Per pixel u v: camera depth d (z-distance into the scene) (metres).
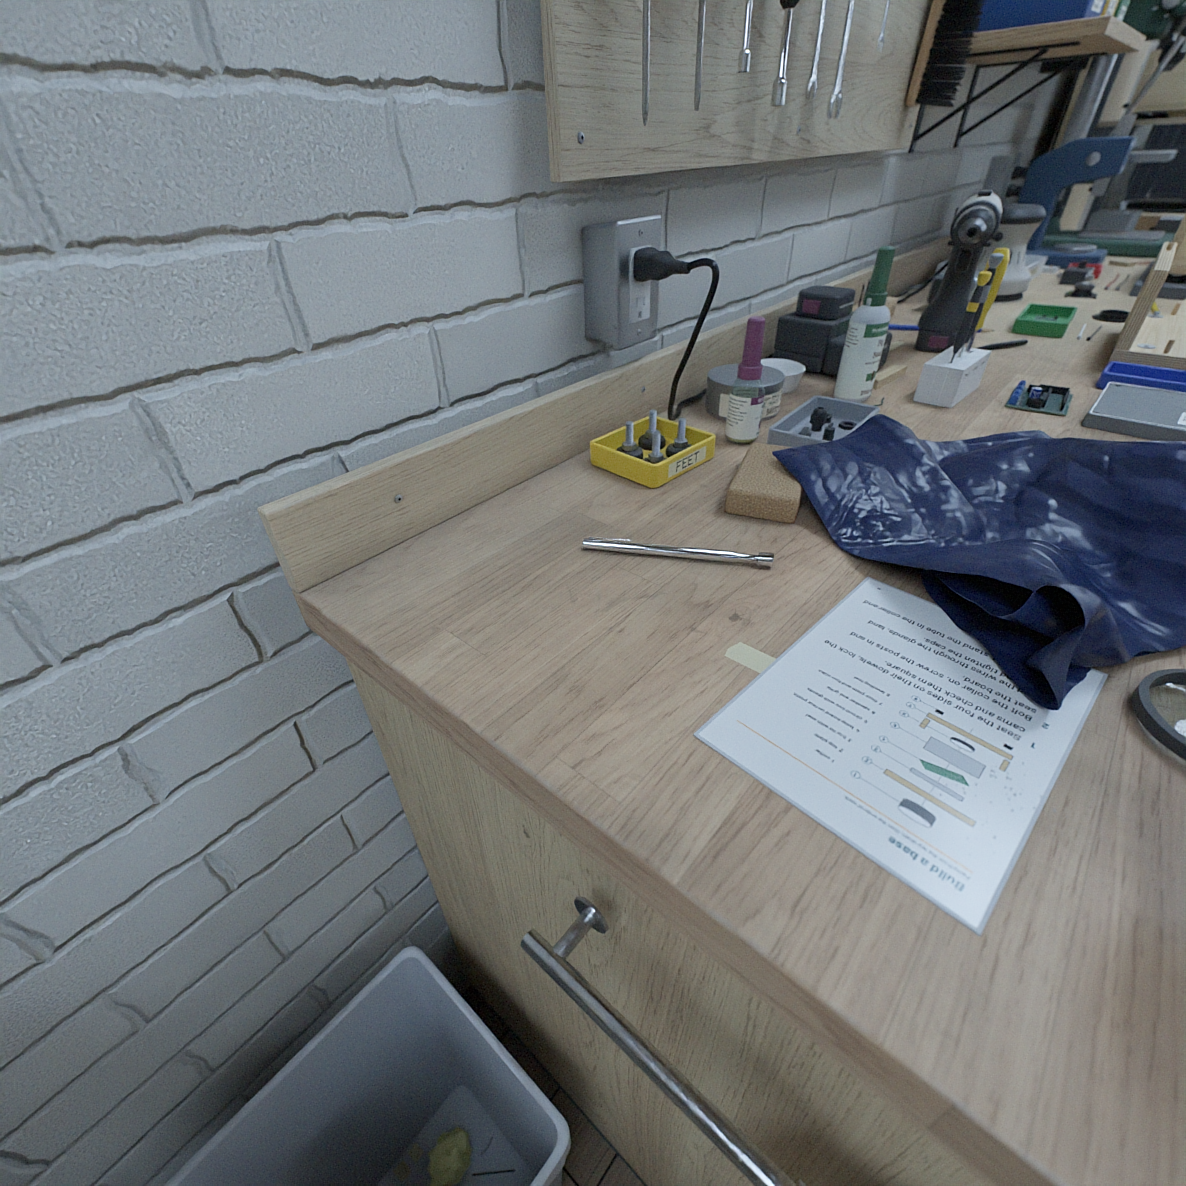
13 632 0.368
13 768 0.396
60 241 0.320
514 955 0.644
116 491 0.380
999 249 0.667
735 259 0.808
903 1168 0.291
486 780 0.430
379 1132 0.800
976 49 0.942
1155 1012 0.223
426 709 0.380
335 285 0.432
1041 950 0.240
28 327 0.323
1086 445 0.490
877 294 0.667
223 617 0.463
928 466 0.504
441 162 0.457
